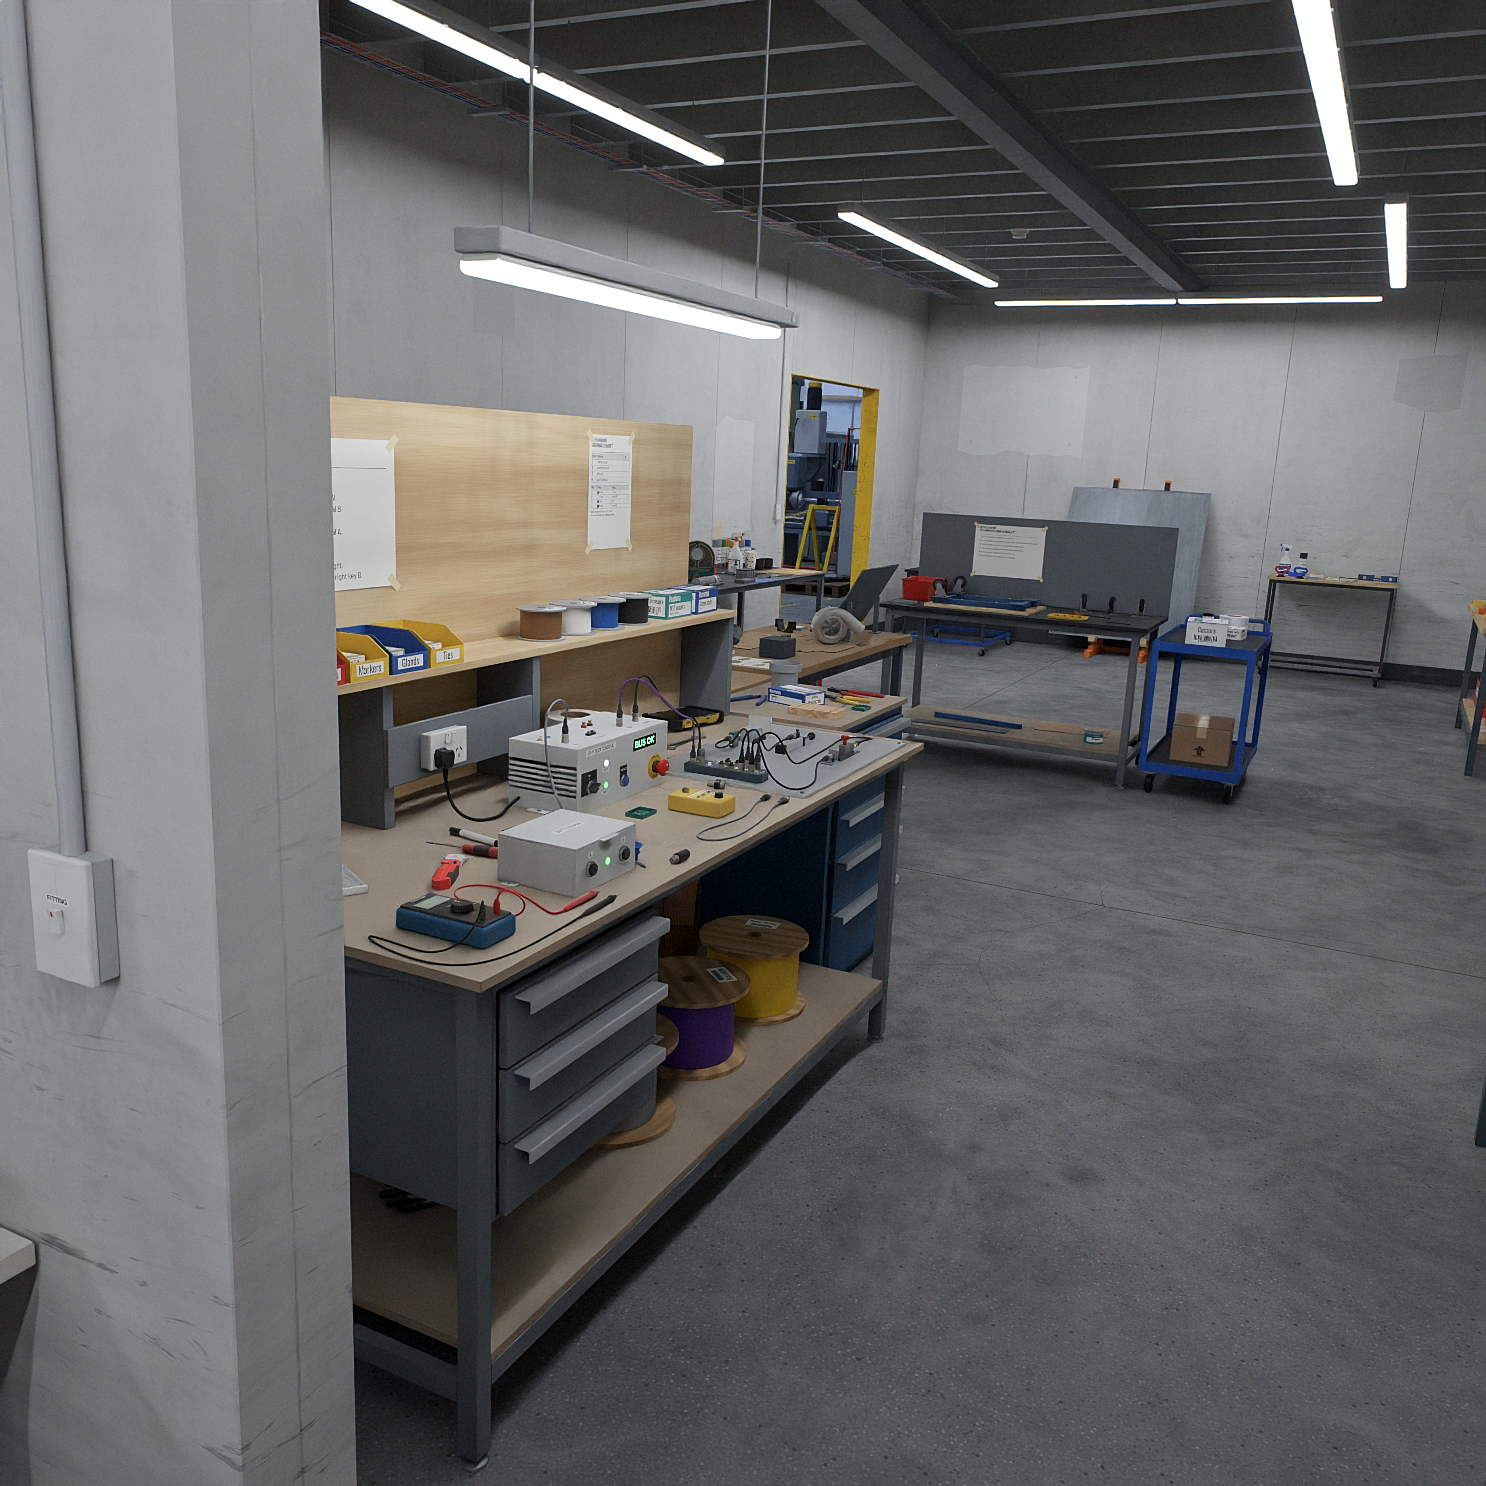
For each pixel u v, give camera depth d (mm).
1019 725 7407
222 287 1005
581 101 5121
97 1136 1214
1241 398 11367
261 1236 1187
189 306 981
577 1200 2585
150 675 1068
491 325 6682
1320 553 11303
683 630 3899
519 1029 2052
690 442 3793
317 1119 1232
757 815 2838
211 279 995
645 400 8115
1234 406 11403
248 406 1043
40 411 1045
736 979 3202
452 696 2973
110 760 1110
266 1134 1174
